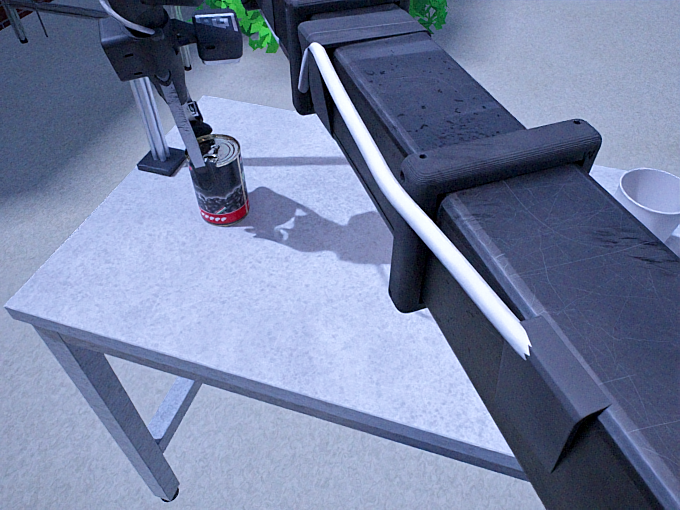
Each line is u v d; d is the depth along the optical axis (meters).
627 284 0.119
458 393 0.592
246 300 0.681
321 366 0.615
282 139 0.923
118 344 0.649
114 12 0.478
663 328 0.111
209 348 0.631
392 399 0.587
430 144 0.159
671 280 0.120
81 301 0.679
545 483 0.124
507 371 0.121
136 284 0.699
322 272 0.714
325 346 0.634
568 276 0.121
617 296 0.117
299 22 0.223
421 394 0.591
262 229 0.770
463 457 0.602
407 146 0.160
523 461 0.132
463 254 0.135
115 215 0.790
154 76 0.552
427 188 0.137
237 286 0.697
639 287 0.119
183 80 0.582
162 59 0.537
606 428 0.099
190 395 1.151
